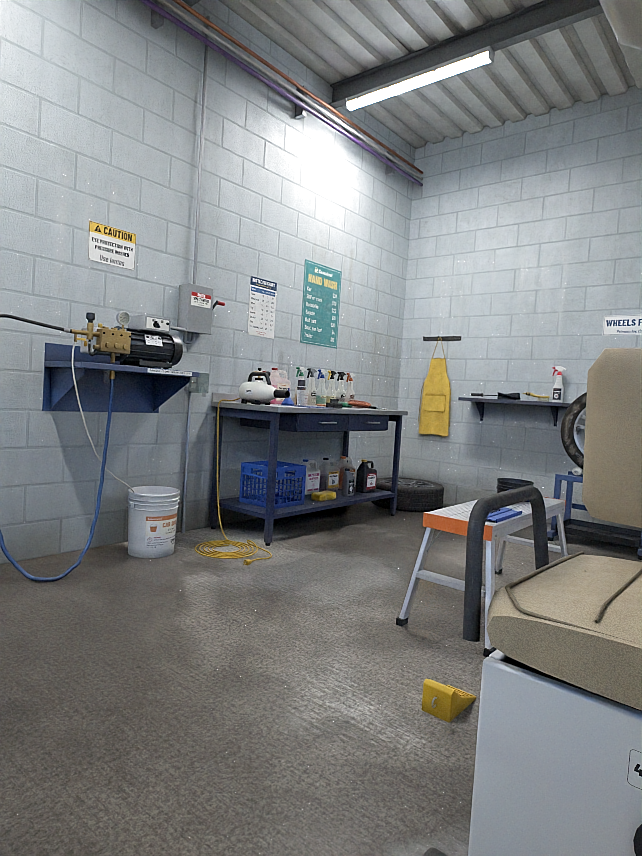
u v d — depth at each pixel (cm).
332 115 468.4
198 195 366.3
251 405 365.9
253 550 345.8
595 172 462.7
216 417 391.4
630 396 95.2
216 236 384.8
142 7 330.0
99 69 313.0
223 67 378.5
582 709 71.9
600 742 70.5
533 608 75.5
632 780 68.2
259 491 411.3
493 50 380.3
